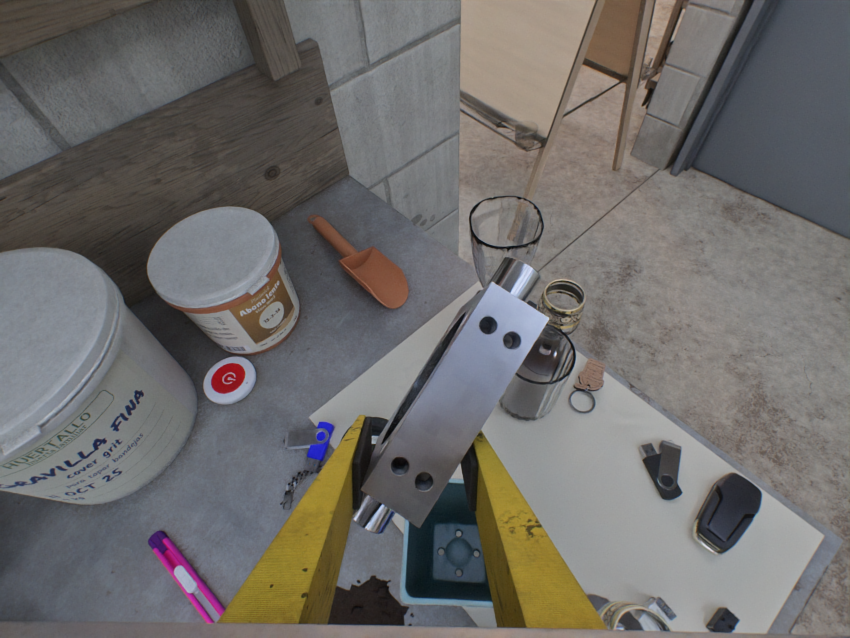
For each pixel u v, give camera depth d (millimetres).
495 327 127
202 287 443
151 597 409
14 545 443
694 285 1618
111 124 490
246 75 523
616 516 416
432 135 848
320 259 625
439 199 988
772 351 1454
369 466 142
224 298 440
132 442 413
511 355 126
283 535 87
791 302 1550
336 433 480
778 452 1281
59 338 349
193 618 398
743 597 376
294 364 534
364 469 133
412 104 767
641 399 477
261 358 542
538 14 1324
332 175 699
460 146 2160
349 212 674
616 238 1767
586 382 485
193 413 499
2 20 329
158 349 451
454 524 415
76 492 412
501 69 1494
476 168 2062
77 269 389
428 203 969
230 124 544
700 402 1377
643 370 1449
